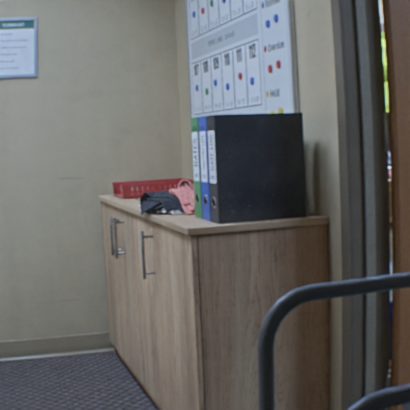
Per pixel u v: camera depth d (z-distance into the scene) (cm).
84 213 367.7
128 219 299.3
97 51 363.0
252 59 272.7
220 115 215.7
